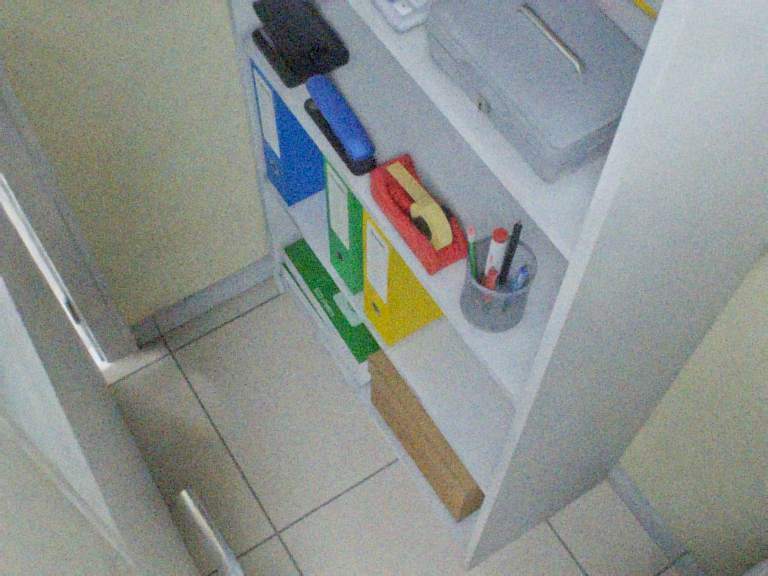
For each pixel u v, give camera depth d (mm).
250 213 1869
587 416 1294
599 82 828
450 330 1552
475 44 850
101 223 1637
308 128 1322
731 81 668
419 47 935
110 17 1307
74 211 1574
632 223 783
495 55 842
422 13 939
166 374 1976
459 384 1506
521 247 1228
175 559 1244
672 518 1722
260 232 1943
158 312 1956
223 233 1870
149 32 1367
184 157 1625
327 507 1844
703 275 1052
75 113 1408
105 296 1781
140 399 1948
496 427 1471
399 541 1814
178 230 1778
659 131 664
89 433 909
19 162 1404
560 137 801
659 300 1028
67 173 1496
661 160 709
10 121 1334
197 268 1914
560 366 1008
